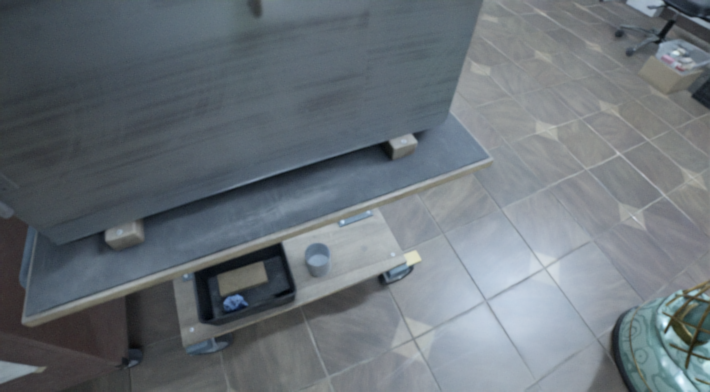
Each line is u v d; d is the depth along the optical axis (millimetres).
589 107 1722
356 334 988
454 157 542
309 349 956
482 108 1660
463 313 1034
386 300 1057
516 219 1254
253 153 416
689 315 790
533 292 1074
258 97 354
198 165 391
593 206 1302
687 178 1420
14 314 488
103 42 242
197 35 273
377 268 897
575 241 1197
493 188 1344
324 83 377
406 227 1224
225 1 261
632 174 1422
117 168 341
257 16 252
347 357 946
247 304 798
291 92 368
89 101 272
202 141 366
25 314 361
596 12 2592
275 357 938
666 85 1824
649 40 2060
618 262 1143
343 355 949
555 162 1449
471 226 1232
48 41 222
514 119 1620
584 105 1730
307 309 1031
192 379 886
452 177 531
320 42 332
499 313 1031
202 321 711
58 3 208
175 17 253
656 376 787
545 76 1886
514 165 1427
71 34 227
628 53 2110
